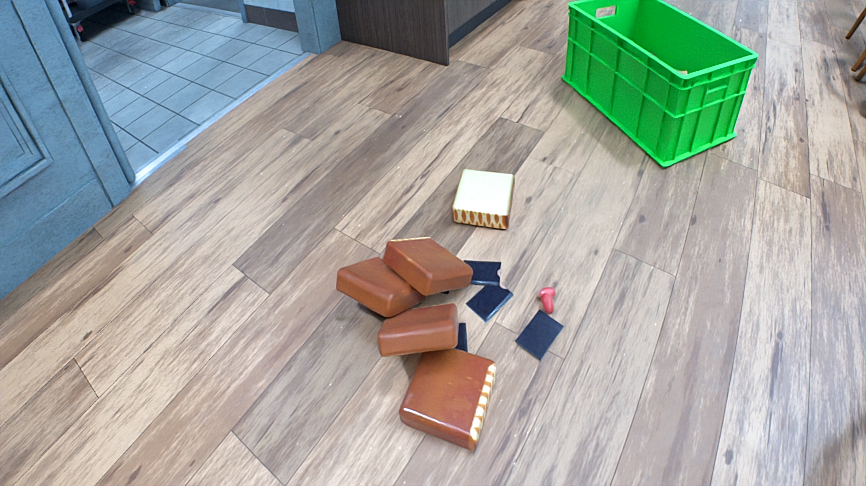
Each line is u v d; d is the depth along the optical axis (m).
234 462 0.865
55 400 0.964
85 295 1.192
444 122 1.632
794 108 1.608
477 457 0.856
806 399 0.852
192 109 1.885
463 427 0.847
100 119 1.383
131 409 0.947
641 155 1.444
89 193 1.368
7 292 1.209
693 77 1.222
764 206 1.251
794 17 2.250
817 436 0.798
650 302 1.062
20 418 0.931
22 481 0.830
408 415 0.877
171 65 2.262
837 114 1.572
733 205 1.263
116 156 1.470
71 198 1.320
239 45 2.324
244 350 1.047
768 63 1.869
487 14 2.244
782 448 0.794
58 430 0.911
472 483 0.823
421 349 0.891
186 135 1.739
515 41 2.063
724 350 0.954
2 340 1.093
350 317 1.097
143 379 1.000
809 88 1.712
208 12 2.807
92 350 1.061
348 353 1.030
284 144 1.620
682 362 0.947
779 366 0.911
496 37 2.102
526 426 0.890
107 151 1.388
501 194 1.274
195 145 1.679
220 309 1.134
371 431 0.904
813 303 1.009
